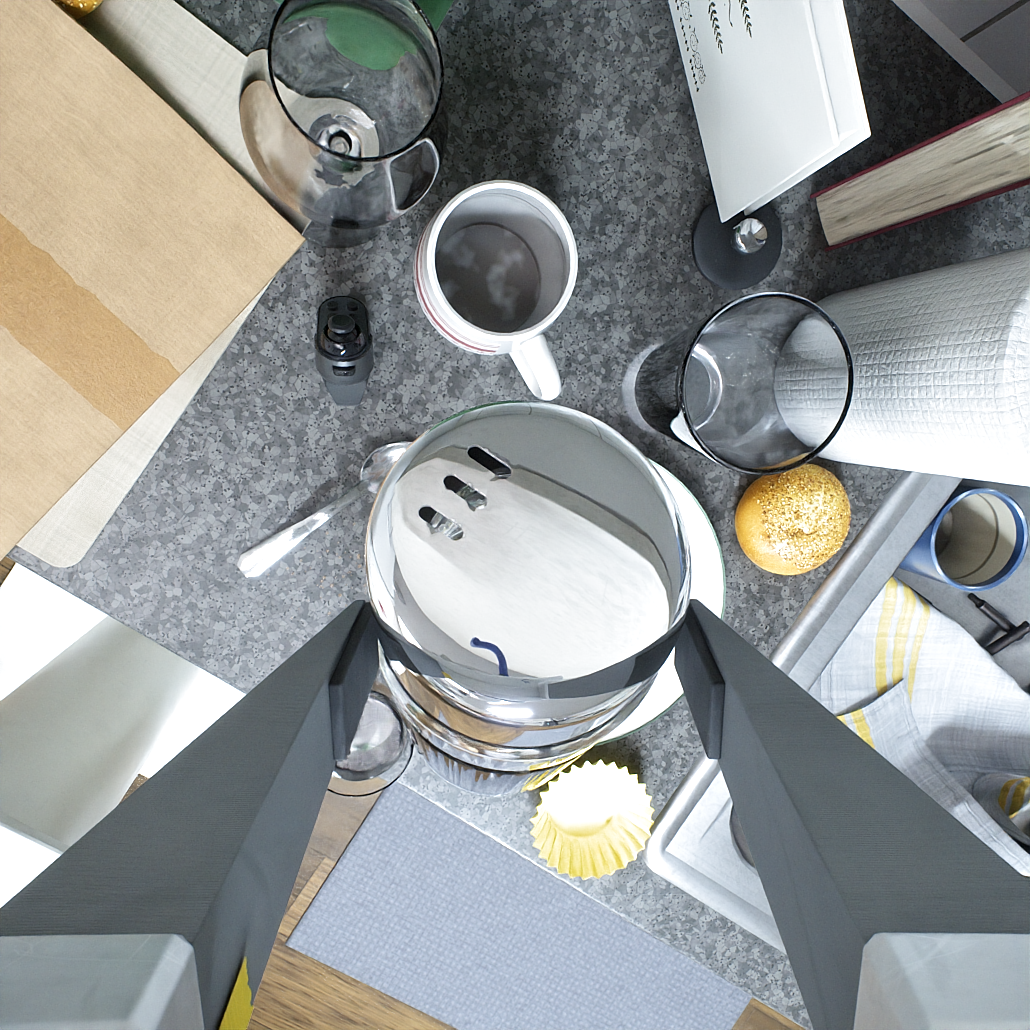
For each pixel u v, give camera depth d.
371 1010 1.594
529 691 0.136
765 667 0.136
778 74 0.454
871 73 0.581
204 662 0.571
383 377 0.562
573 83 0.554
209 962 0.085
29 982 0.073
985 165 0.433
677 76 0.563
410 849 1.558
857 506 0.624
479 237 0.553
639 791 0.604
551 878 1.607
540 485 0.142
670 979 1.673
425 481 0.140
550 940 1.624
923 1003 0.071
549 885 1.609
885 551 0.630
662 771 0.631
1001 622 0.831
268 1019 1.567
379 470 0.568
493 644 0.136
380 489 0.142
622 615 0.141
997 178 0.430
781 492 0.582
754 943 0.662
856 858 0.092
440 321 0.500
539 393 0.524
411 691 0.154
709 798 0.637
